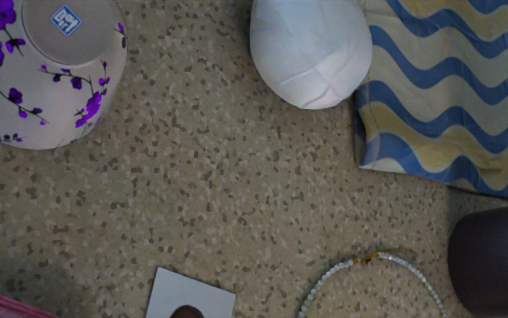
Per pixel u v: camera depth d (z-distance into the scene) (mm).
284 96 418
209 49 416
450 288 507
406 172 492
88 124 346
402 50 518
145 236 368
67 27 311
